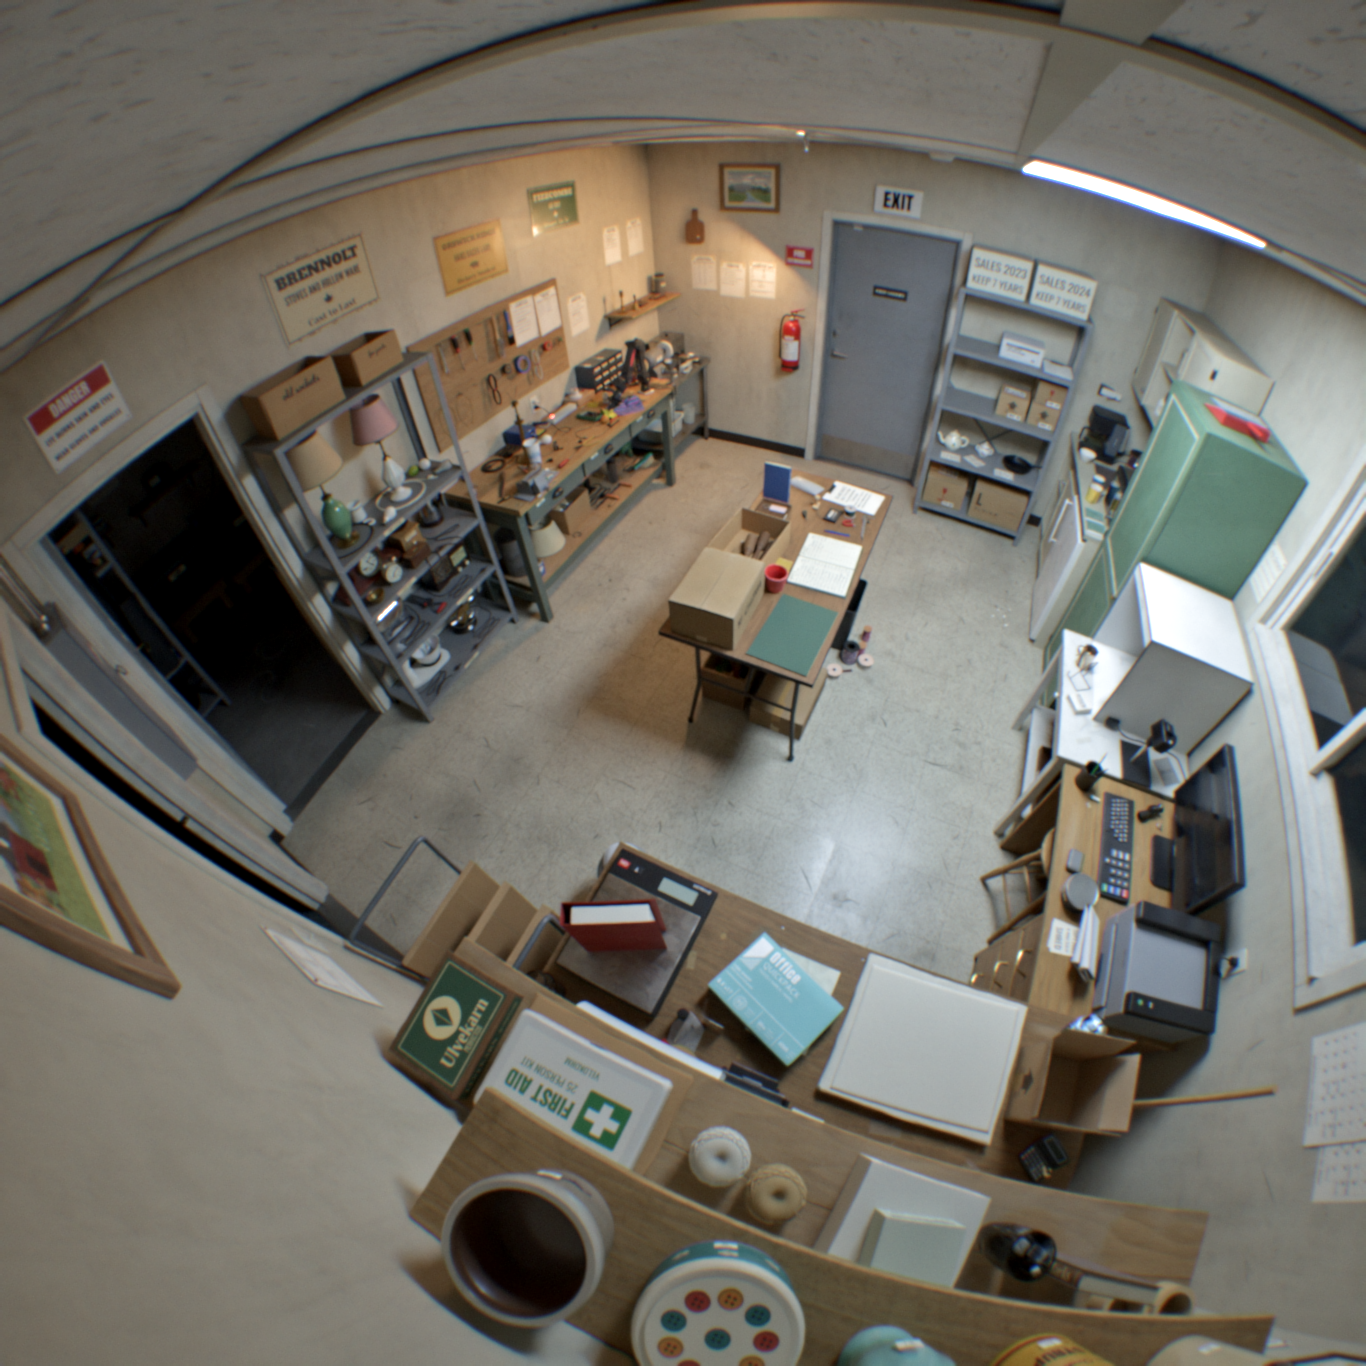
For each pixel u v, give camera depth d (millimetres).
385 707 3134
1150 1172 1041
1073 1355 195
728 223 3506
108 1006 276
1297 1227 462
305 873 2278
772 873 2529
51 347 925
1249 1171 703
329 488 2326
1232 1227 631
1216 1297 515
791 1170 641
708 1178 623
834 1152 688
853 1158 679
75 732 1129
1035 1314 258
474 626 3426
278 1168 277
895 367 3905
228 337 1558
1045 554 3613
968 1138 1091
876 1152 682
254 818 2392
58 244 130
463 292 2559
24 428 942
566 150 2641
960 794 2740
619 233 3454
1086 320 2675
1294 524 1458
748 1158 652
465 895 1872
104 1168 135
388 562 2556
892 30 134
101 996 278
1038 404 3261
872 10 101
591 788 2829
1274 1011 935
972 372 3586
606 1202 362
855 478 4593
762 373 4370
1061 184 2352
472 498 2838
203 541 3576
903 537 4072
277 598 3887
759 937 1456
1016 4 82
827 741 2975
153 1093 236
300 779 2842
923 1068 1223
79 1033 214
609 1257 329
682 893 1561
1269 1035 909
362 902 2404
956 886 2435
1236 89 67
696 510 4311
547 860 2581
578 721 3092
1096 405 3085
